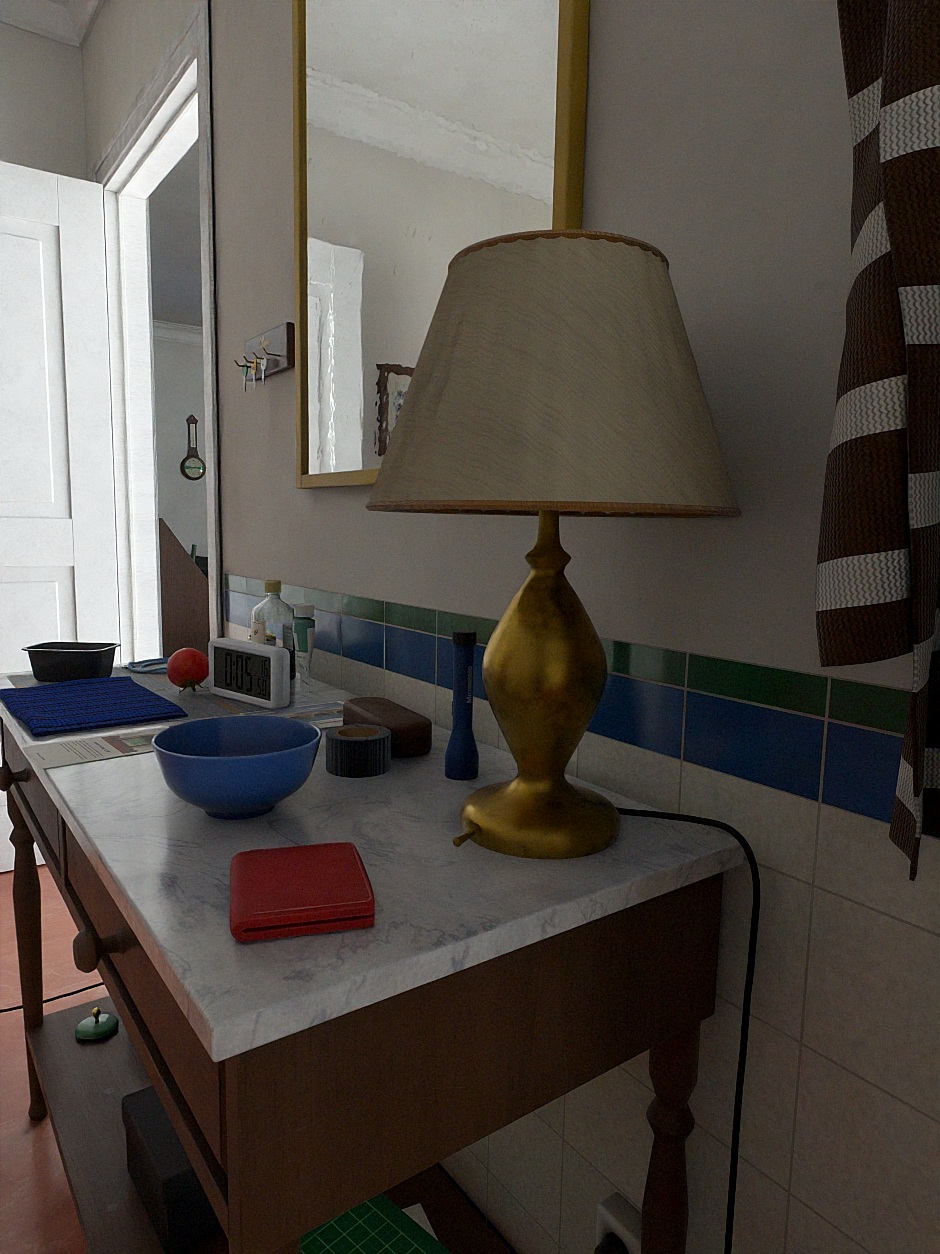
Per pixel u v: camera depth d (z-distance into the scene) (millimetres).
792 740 670
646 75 752
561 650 643
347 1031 497
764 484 678
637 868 630
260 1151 471
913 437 453
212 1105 504
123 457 2511
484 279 582
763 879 701
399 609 1168
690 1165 788
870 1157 637
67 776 828
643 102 757
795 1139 691
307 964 484
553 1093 614
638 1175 846
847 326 494
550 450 534
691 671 750
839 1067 654
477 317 577
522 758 683
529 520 926
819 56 618
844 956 645
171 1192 960
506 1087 584
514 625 660
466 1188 1118
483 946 528
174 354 6614
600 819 668
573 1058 623
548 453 534
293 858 594
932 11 421
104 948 678
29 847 1374
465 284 595
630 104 770
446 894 580
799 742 665
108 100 2295
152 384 2536
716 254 703
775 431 667
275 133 1412
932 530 470
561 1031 611
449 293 611
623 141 779
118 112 2218
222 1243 995
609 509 527
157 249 4693
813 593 649
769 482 675
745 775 709
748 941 718
